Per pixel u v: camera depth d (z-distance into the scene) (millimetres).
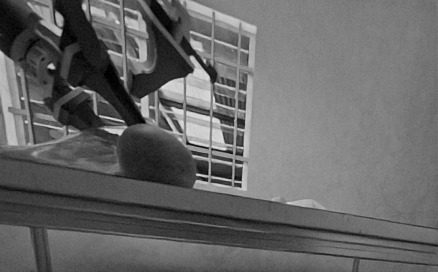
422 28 965
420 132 1085
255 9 795
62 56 143
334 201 1056
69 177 120
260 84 857
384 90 988
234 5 776
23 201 124
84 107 205
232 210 147
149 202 133
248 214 151
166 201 135
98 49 141
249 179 931
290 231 172
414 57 987
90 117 212
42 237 661
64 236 812
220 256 979
